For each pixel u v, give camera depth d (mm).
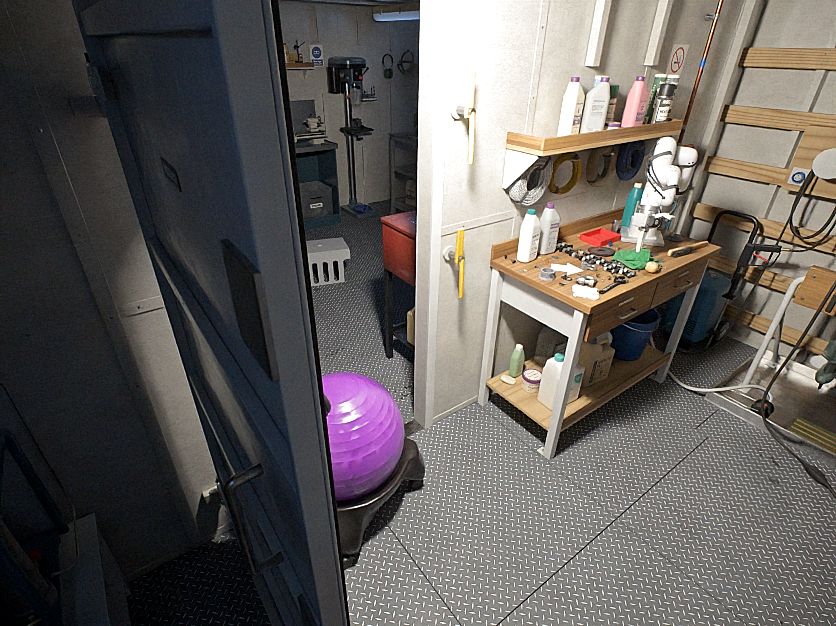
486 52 1600
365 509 1679
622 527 1869
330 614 582
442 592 1635
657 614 1582
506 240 2096
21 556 1058
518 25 1632
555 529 1856
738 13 2440
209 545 1774
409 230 2243
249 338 398
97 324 1231
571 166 2149
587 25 1830
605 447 2243
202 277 734
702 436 2317
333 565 539
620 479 2077
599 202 2416
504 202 1980
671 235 2316
